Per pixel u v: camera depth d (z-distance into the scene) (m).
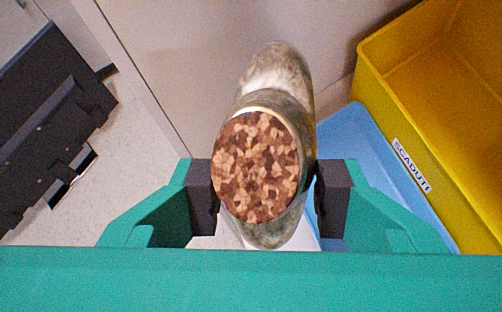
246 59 0.438
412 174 0.477
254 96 0.097
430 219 0.458
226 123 0.064
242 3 0.364
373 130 0.527
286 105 0.093
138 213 0.076
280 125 0.063
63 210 1.633
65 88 1.455
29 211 1.663
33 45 1.269
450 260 0.052
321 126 0.542
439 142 0.535
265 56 0.121
